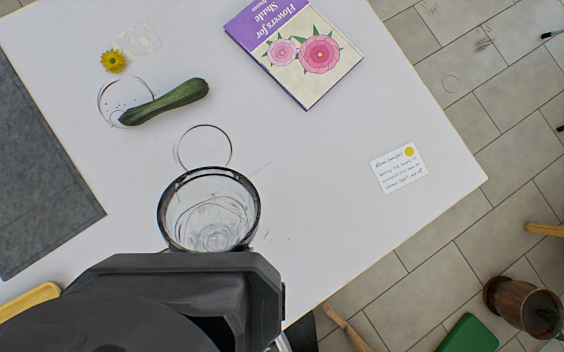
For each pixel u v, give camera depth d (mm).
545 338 1012
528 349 1210
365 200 467
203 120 453
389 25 1309
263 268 138
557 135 1343
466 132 1291
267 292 131
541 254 1265
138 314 65
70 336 52
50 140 421
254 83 468
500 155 1297
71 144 427
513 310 1045
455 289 1204
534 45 1385
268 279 132
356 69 491
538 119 1341
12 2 1136
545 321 1038
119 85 444
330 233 454
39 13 443
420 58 1307
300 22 472
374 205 467
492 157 1291
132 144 437
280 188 454
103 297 68
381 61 498
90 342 53
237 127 457
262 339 131
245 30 460
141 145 438
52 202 412
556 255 1273
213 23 472
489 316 1207
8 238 400
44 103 429
